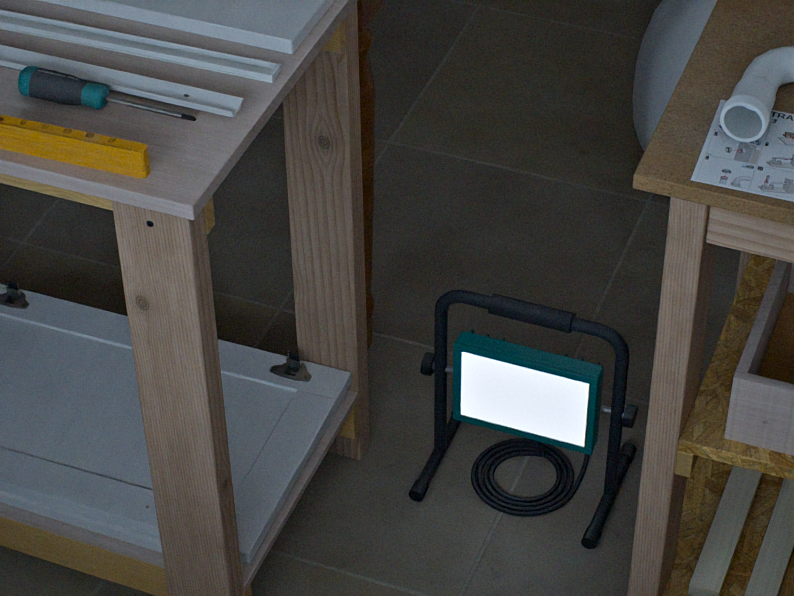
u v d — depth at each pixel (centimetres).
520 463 275.7
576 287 303.8
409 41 355.5
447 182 324.1
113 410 260.3
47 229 316.4
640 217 316.6
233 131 202.6
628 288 303.5
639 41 354.8
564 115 337.8
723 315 298.4
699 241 194.1
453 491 271.8
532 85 344.6
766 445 211.4
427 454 277.3
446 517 268.2
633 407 257.1
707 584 234.1
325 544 264.8
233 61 212.0
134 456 253.8
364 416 272.7
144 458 253.5
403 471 274.9
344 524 267.5
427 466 272.8
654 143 190.4
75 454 254.2
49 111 205.9
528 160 328.3
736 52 202.2
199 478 223.9
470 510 269.1
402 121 337.1
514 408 262.6
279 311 300.6
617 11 362.4
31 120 204.7
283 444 254.5
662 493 219.5
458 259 309.2
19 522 251.4
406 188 323.0
